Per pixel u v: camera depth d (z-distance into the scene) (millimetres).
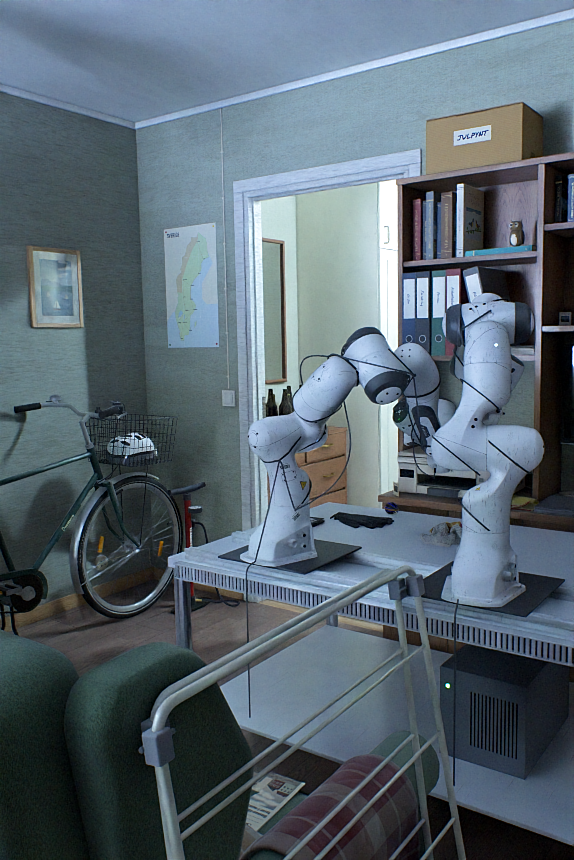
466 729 2008
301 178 3506
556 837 1715
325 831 1105
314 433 2086
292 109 3510
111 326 4034
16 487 3618
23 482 3647
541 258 2647
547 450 2799
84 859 815
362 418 4672
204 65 3251
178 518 3995
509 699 1930
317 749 2093
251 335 3786
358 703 2352
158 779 751
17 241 3553
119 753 763
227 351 3878
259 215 3787
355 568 2123
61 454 3817
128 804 777
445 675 2027
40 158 3630
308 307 4817
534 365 2984
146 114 3934
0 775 735
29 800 757
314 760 2460
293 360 4865
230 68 3293
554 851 2005
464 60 3020
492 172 2737
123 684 777
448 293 2823
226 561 2163
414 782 1290
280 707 2337
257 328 3802
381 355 1929
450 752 2043
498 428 1773
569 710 2283
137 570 4277
